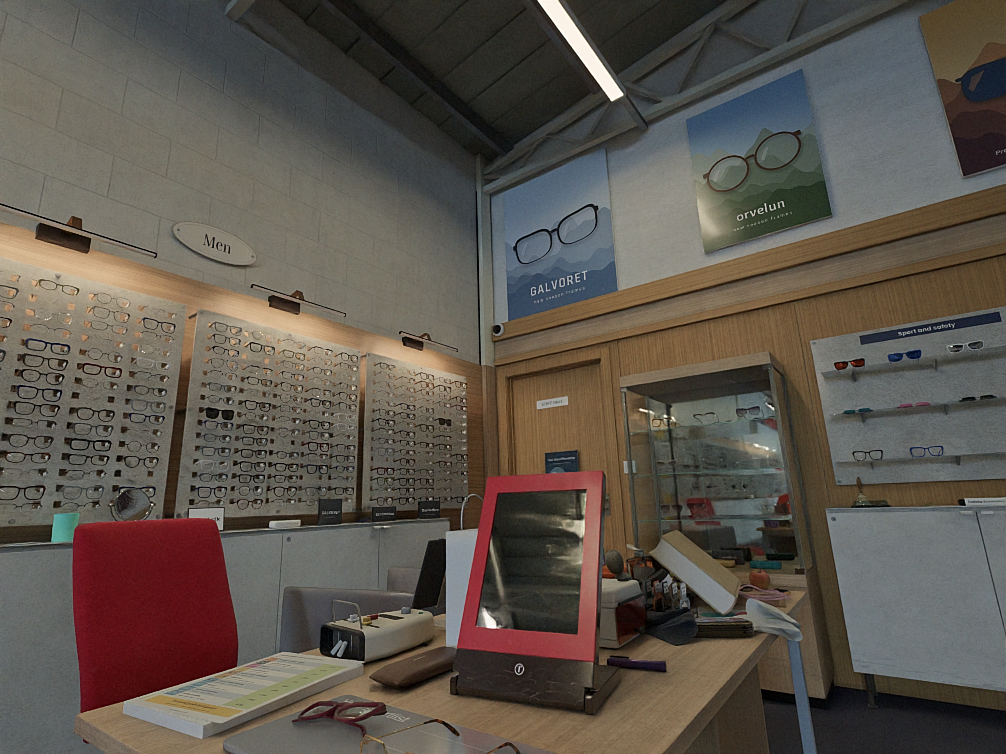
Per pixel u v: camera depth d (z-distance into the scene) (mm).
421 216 4269
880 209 3133
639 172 4157
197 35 2957
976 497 2648
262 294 3009
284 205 3230
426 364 3992
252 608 2357
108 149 2491
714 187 3733
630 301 3930
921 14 3185
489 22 3837
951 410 2741
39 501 2064
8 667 1705
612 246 4145
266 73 3289
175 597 1608
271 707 794
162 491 2308
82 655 1332
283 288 3126
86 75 2469
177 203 2709
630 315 3952
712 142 3801
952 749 2113
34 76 2303
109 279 2387
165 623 1544
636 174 4170
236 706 770
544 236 4569
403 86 4228
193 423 2460
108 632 1393
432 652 971
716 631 1117
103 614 1404
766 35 3738
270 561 2459
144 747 684
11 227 2137
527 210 4737
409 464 3431
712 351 3555
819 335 3191
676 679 872
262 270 3035
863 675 2787
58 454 2042
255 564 2401
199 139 2863
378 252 3809
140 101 2647
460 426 4005
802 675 1524
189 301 2657
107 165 2476
